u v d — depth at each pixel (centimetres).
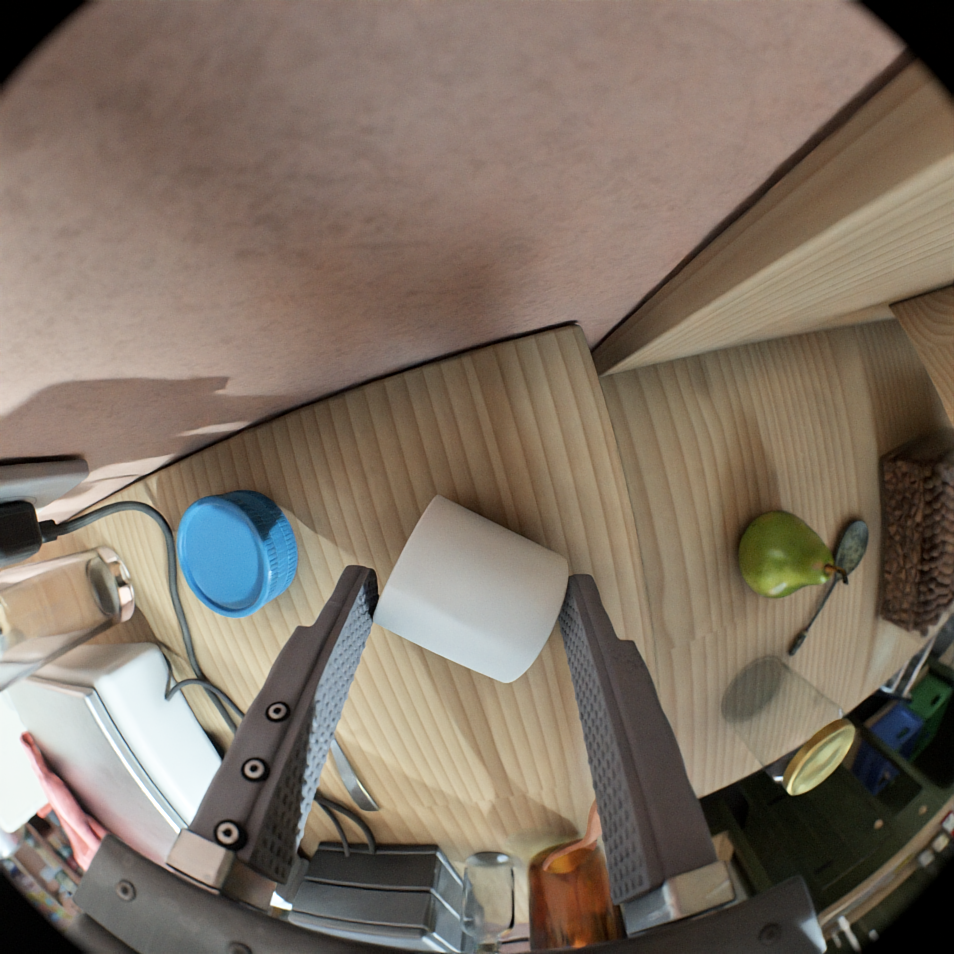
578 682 11.3
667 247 10.5
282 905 15.6
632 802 5.8
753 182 6.2
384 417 18.4
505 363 17.8
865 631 27.5
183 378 9.9
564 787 19.8
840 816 62.9
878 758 79.5
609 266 11.6
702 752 29.6
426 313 12.3
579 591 13.4
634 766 6.7
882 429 25.6
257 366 11.7
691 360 26.7
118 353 6.6
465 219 7.2
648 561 28.2
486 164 5.4
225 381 11.7
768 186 6.3
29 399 5.5
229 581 16.8
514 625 12.7
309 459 18.7
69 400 6.9
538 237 8.7
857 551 26.5
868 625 27.4
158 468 19.9
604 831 6.6
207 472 19.2
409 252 8.0
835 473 26.5
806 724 28.8
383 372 18.3
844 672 28.0
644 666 9.7
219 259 5.6
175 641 20.4
